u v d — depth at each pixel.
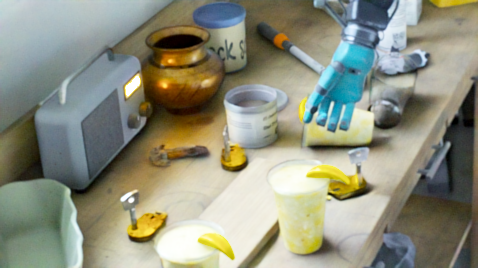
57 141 1.714
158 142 1.910
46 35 1.897
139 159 1.858
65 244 1.595
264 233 1.583
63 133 1.701
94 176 1.768
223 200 1.676
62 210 1.637
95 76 1.815
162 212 1.675
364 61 1.697
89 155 1.736
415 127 1.885
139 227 1.636
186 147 1.849
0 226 1.629
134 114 1.864
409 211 2.870
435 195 3.357
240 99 1.913
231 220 1.621
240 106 1.898
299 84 2.083
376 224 1.620
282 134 1.900
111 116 1.797
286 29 2.343
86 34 2.018
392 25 2.168
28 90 1.867
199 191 1.743
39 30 1.875
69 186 1.751
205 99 1.959
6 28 1.787
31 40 1.857
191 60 1.938
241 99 1.914
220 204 1.666
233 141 1.877
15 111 1.840
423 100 1.979
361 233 1.596
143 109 1.894
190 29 2.012
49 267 1.566
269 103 1.834
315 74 2.119
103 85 1.786
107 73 1.822
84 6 1.999
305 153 1.831
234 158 1.809
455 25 2.290
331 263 1.532
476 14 2.336
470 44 2.193
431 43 2.213
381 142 1.845
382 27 1.696
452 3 2.391
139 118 1.870
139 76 1.889
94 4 2.030
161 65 1.943
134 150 1.889
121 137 1.841
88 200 1.745
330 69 1.712
